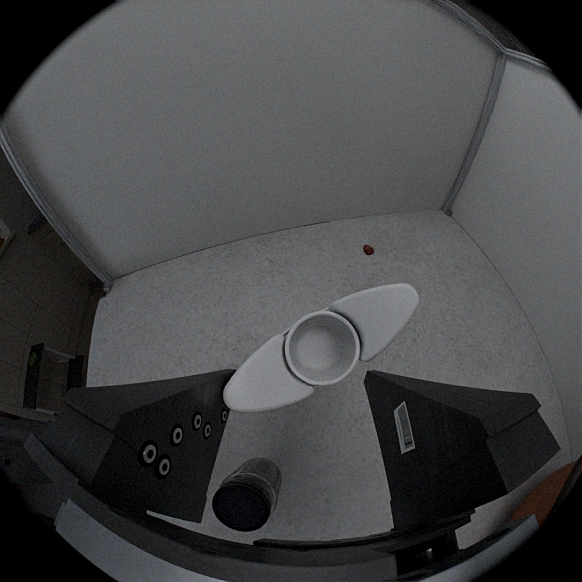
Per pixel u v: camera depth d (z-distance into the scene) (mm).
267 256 455
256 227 473
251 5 91
